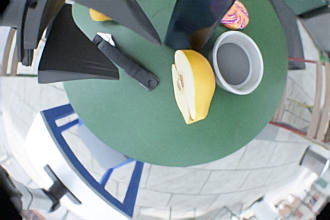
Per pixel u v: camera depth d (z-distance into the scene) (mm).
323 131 192
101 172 991
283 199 1481
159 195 1056
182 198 1077
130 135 210
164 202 1079
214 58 163
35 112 869
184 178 1029
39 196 83
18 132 878
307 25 697
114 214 254
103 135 208
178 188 1048
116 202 284
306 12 549
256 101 213
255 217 1409
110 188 1028
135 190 419
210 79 125
